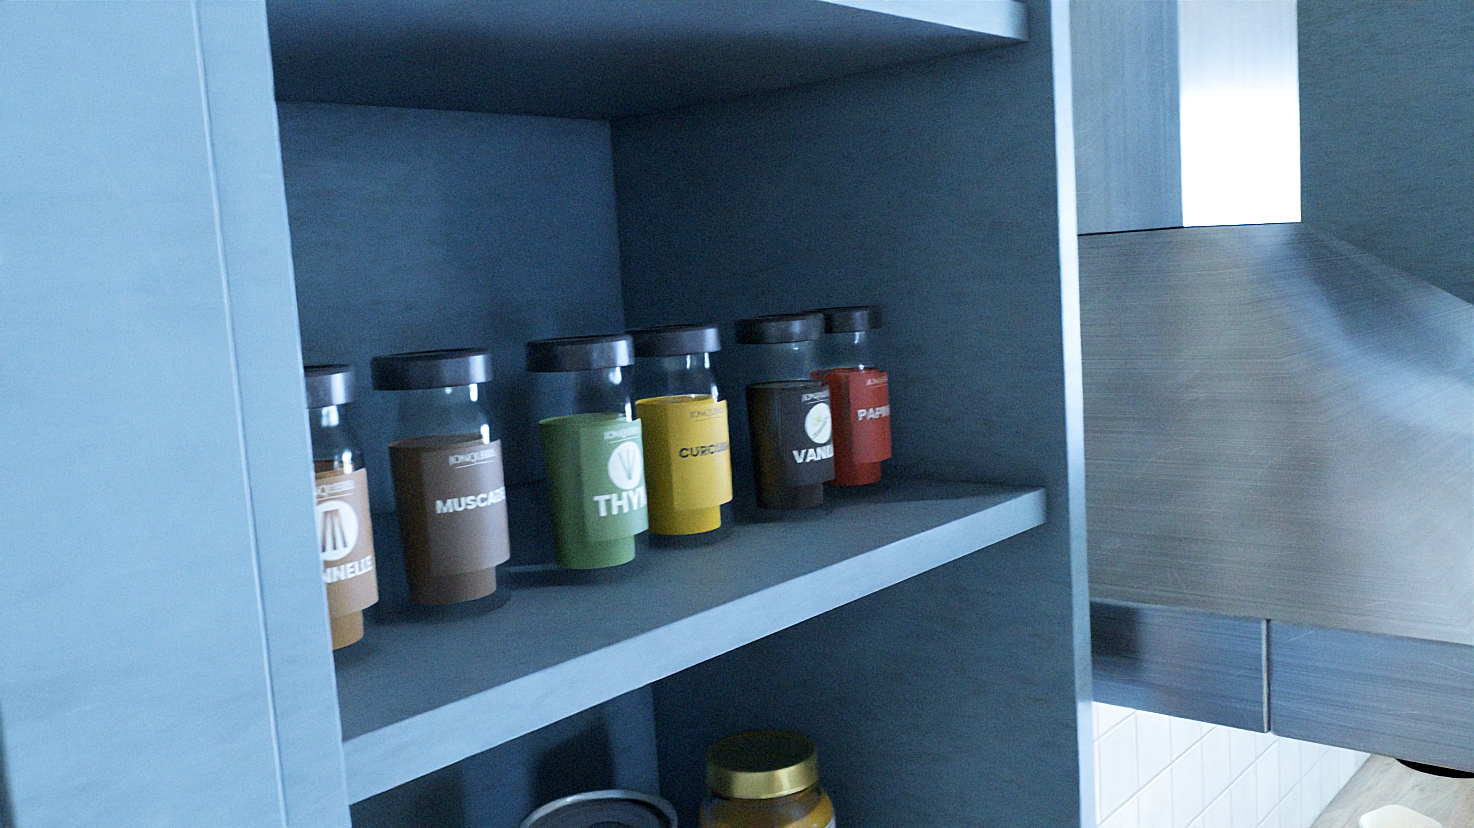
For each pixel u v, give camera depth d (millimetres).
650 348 540
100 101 272
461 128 727
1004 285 641
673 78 656
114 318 275
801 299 728
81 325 270
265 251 305
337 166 667
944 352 669
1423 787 2116
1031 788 668
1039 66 613
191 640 290
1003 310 643
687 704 835
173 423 286
